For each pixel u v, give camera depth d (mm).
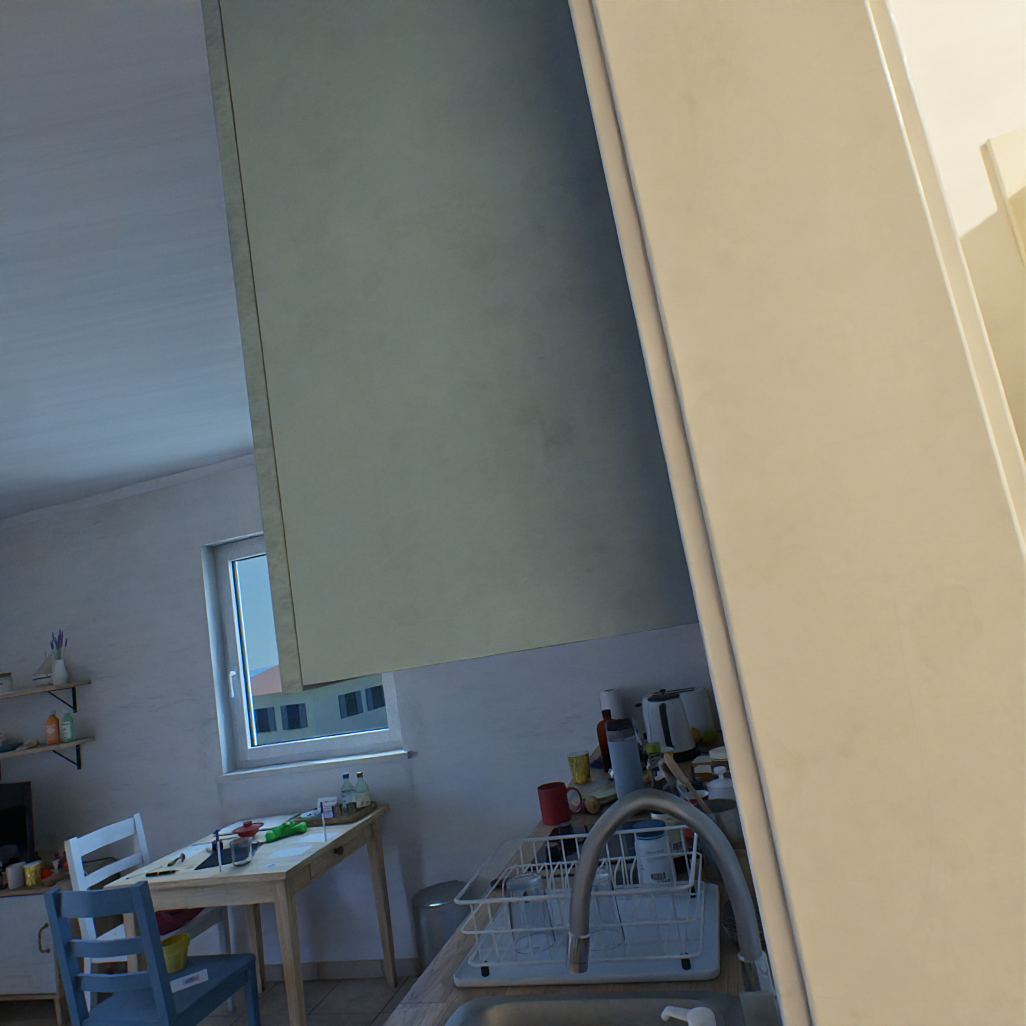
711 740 2577
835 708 291
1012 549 279
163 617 3685
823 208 313
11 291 1842
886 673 287
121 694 3710
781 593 301
